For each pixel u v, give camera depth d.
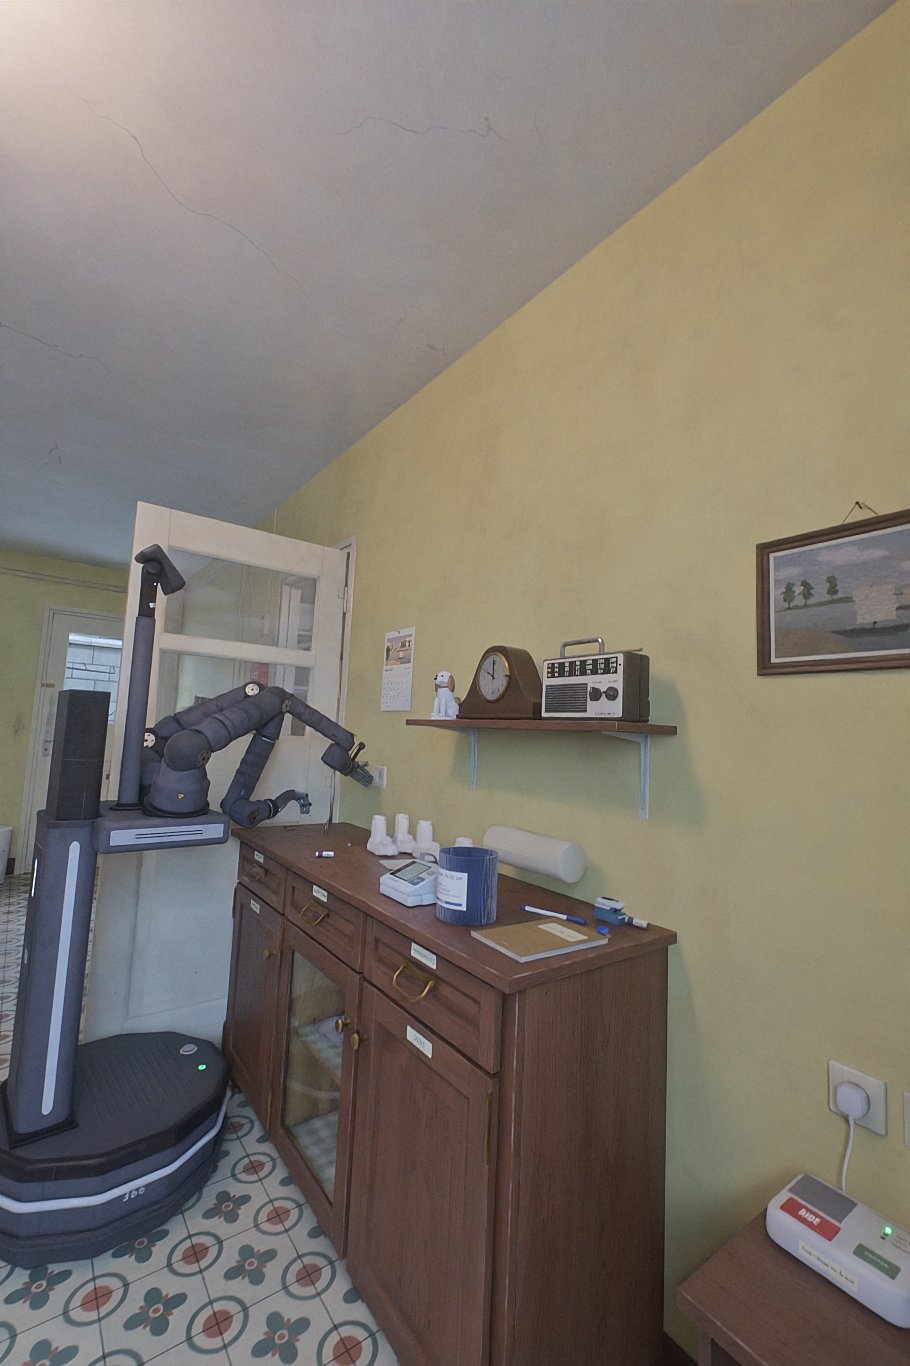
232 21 1.089
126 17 1.090
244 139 1.307
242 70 1.169
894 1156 0.870
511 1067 0.935
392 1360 1.171
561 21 1.065
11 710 4.638
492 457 1.825
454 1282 0.973
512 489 1.732
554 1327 0.953
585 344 1.545
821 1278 0.772
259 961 1.812
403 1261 1.083
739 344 1.192
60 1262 1.310
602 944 1.075
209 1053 1.777
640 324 1.403
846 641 0.979
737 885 1.093
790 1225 0.809
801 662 1.030
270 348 2.026
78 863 1.462
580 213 1.452
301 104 1.228
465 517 1.912
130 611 2.081
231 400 2.362
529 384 1.714
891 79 1.010
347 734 2.008
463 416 1.977
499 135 1.273
